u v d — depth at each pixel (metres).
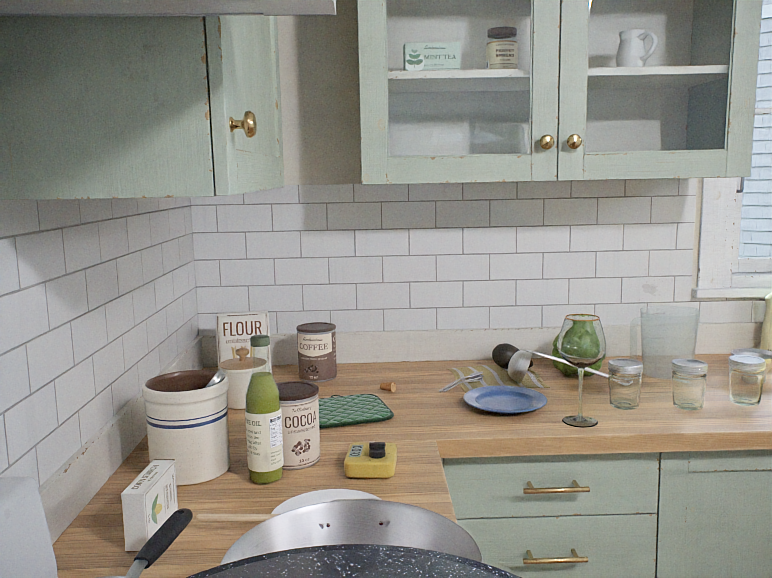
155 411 1.232
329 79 1.923
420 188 1.971
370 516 0.882
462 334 2.028
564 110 1.642
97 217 1.286
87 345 1.228
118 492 1.227
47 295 1.081
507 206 1.988
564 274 2.024
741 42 1.633
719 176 1.679
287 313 2.013
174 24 0.854
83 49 0.855
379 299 2.016
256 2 0.780
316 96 1.929
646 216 2.006
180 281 1.836
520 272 2.018
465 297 2.024
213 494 1.211
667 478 1.513
